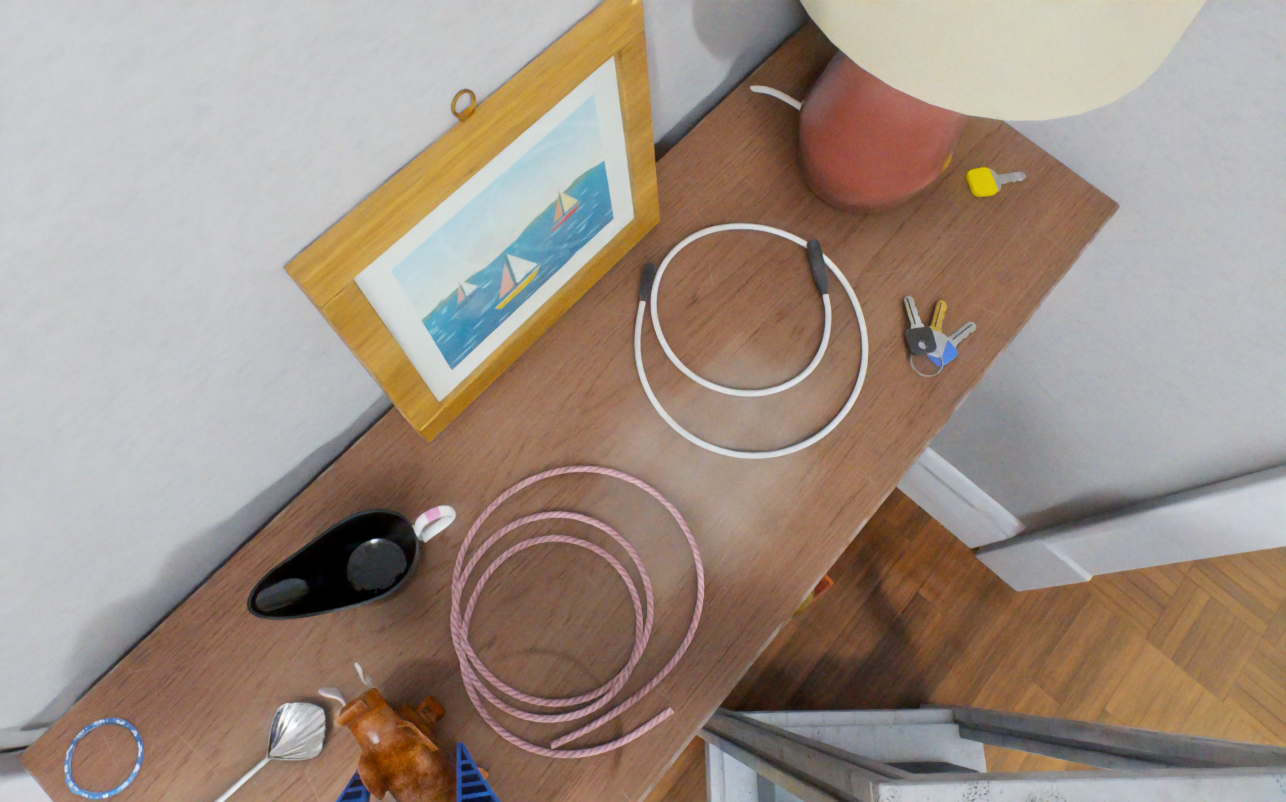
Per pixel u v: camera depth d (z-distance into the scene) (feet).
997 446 3.720
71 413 1.197
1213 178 2.107
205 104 1.000
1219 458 2.809
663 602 1.859
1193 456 2.890
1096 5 1.246
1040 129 2.360
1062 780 1.686
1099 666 4.386
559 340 2.044
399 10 1.150
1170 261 2.377
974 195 2.252
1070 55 1.330
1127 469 3.195
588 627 1.832
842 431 2.013
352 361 1.787
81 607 1.608
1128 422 2.997
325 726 1.716
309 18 1.034
